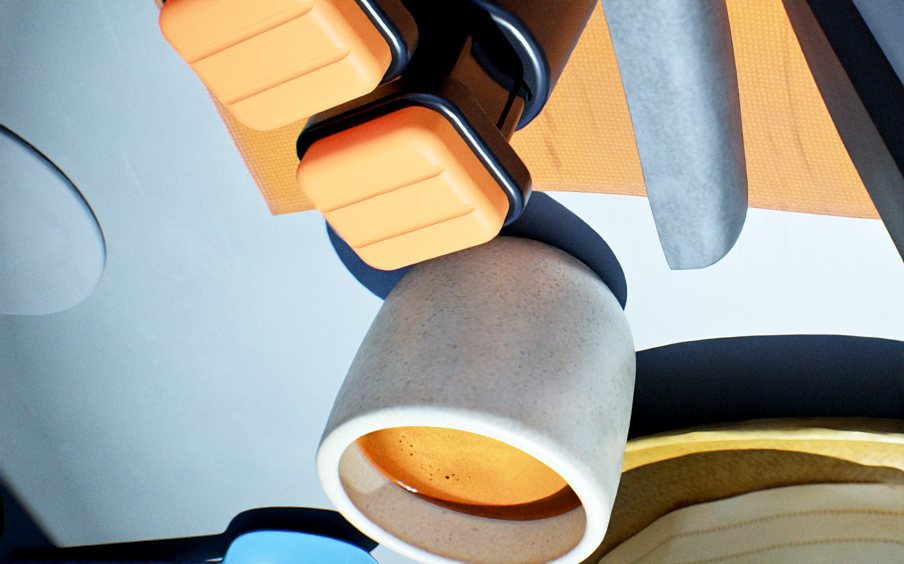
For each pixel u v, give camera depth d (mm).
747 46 234
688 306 290
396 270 298
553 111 253
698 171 224
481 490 277
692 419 319
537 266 263
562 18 151
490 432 234
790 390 305
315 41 119
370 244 137
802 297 281
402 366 243
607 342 262
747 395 309
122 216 301
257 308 318
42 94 277
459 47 140
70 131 283
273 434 358
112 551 426
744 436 281
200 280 314
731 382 306
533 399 240
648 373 309
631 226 274
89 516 412
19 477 401
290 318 318
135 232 305
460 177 129
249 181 285
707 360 302
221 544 410
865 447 310
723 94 217
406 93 128
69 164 291
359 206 133
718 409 315
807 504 315
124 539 419
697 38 206
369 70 121
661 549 333
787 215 264
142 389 353
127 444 375
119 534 417
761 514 320
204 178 287
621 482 338
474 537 278
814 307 283
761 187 258
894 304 278
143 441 373
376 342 255
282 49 121
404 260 138
